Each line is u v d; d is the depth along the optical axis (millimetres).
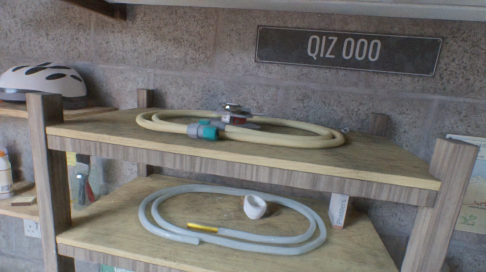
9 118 1017
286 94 806
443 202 381
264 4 642
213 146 453
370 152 515
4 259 1196
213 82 838
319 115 802
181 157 447
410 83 736
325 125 805
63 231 556
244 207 682
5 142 1046
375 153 510
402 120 760
